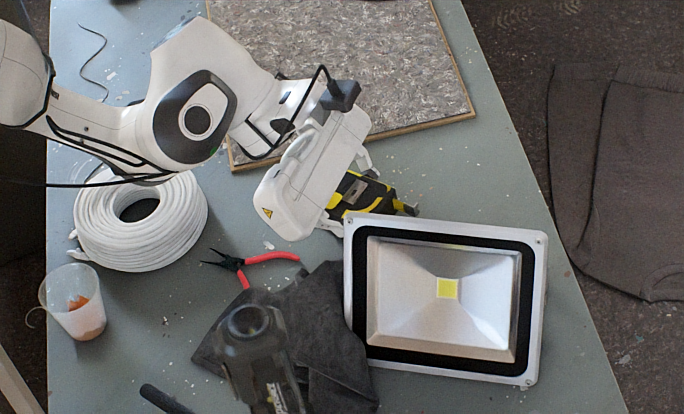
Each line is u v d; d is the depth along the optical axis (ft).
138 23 5.836
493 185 4.728
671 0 9.374
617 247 7.643
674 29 9.122
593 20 9.330
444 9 5.546
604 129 8.387
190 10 5.841
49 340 4.512
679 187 7.951
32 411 5.708
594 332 4.167
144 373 4.338
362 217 3.997
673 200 7.874
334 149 4.555
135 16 5.881
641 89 8.662
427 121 4.999
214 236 4.762
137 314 4.540
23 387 5.627
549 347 4.154
